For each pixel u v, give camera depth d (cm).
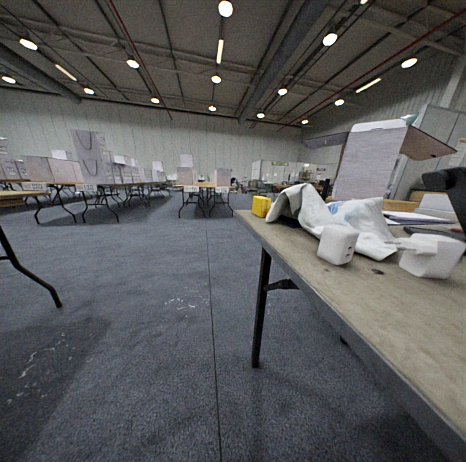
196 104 1659.3
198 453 48.4
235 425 54.2
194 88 1367.5
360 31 804.8
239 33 840.8
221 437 51.6
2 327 85.3
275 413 57.4
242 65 1060.4
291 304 109.0
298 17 604.5
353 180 93.3
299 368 71.6
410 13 673.9
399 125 79.2
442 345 10.4
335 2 680.7
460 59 814.8
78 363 70.3
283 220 42.0
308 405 59.8
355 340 11.4
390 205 85.5
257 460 47.6
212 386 64.2
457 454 6.8
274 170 1174.4
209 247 195.6
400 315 12.7
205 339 83.0
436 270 17.3
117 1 709.0
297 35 651.3
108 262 153.1
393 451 50.1
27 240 195.9
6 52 835.5
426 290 15.9
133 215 342.4
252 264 159.5
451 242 16.4
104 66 1134.6
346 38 846.2
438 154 81.7
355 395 63.1
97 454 47.6
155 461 46.8
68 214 330.0
